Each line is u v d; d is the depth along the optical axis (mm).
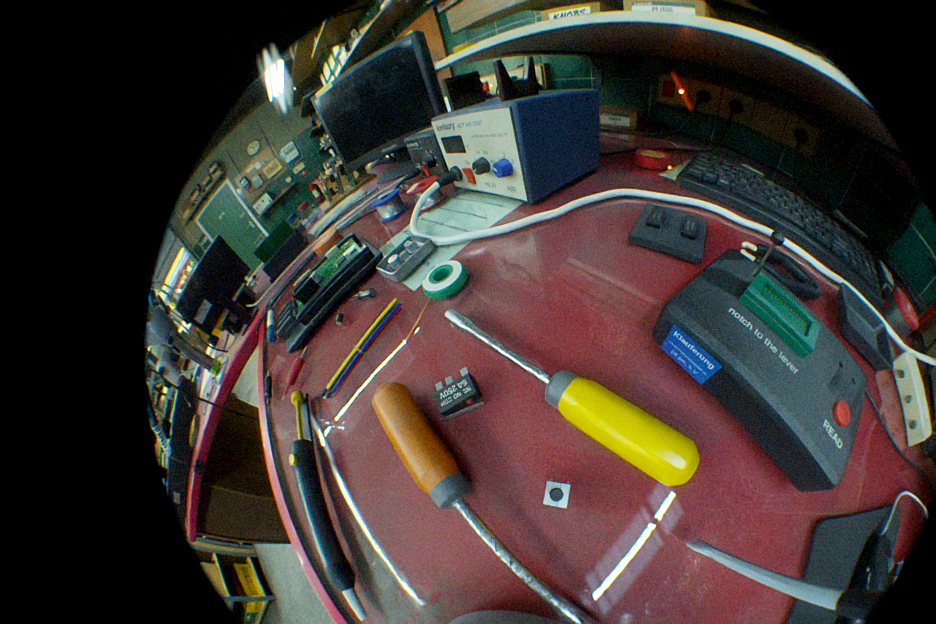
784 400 87
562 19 110
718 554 68
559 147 215
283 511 111
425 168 327
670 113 427
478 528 101
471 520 103
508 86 147
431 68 240
